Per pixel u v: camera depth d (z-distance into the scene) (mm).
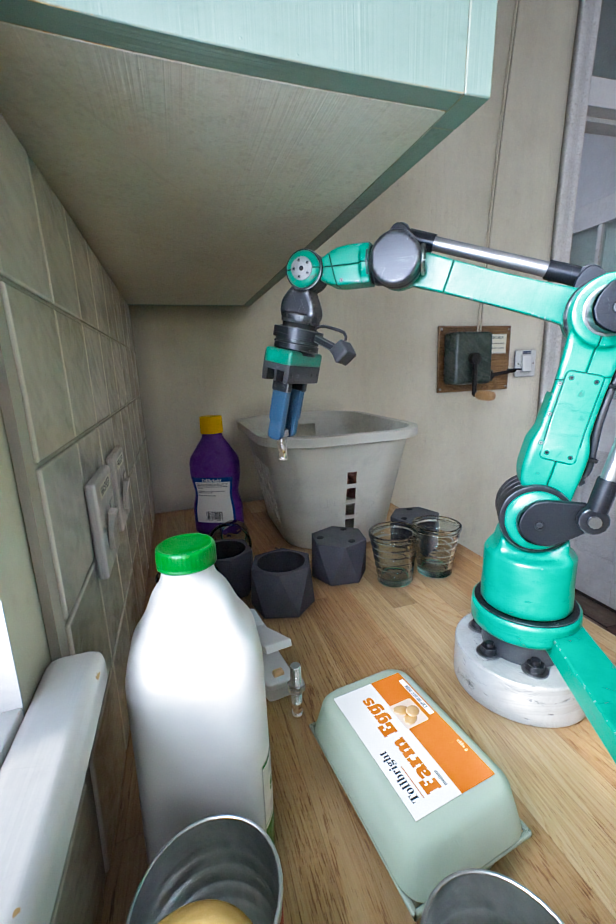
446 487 1406
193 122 280
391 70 246
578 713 424
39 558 243
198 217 449
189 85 246
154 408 1071
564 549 418
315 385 1192
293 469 787
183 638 265
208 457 915
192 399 1096
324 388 1203
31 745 190
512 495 423
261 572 617
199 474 924
